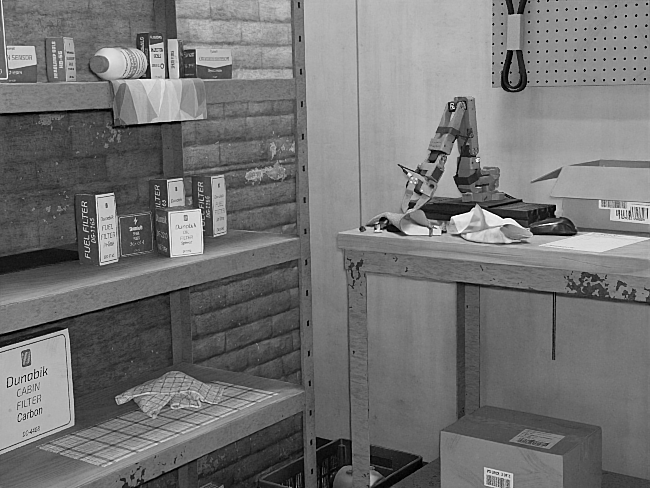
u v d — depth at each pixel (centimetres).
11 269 211.5
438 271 225.7
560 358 280.4
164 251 224.8
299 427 329.3
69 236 248.0
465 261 221.3
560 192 233.5
